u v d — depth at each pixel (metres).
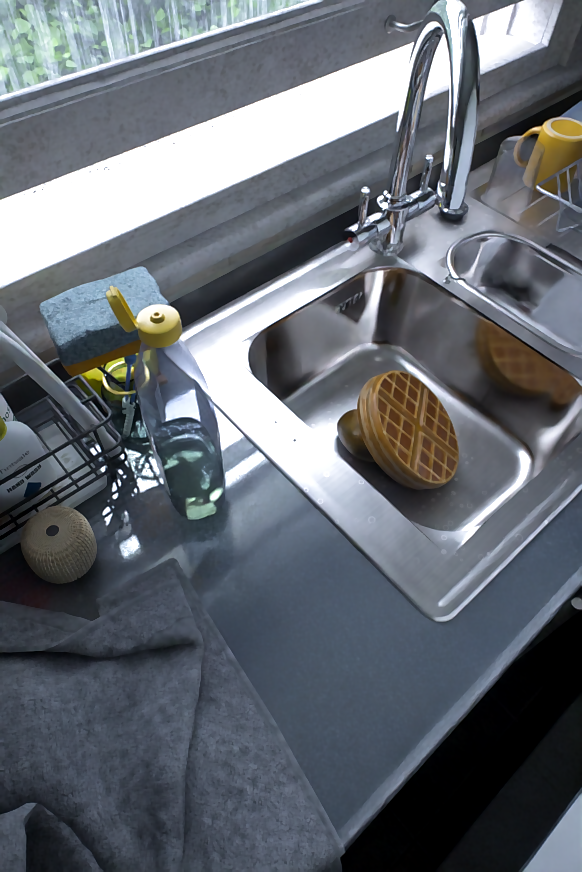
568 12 1.050
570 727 1.137
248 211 0.833
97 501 0.642
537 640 0.755
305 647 0.556
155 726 0.489
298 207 0.847
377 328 0.979
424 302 0.902
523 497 0.655
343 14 0.776
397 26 0.830
